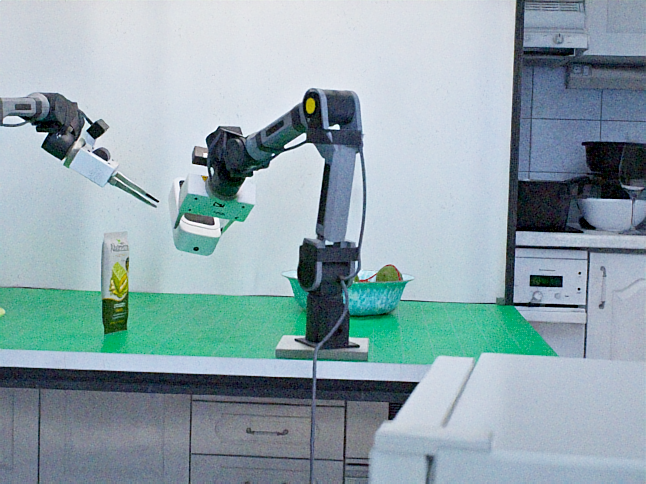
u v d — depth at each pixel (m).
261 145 2.187
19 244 2.947
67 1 2.888
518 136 2.817
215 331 2.288
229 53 2.871
